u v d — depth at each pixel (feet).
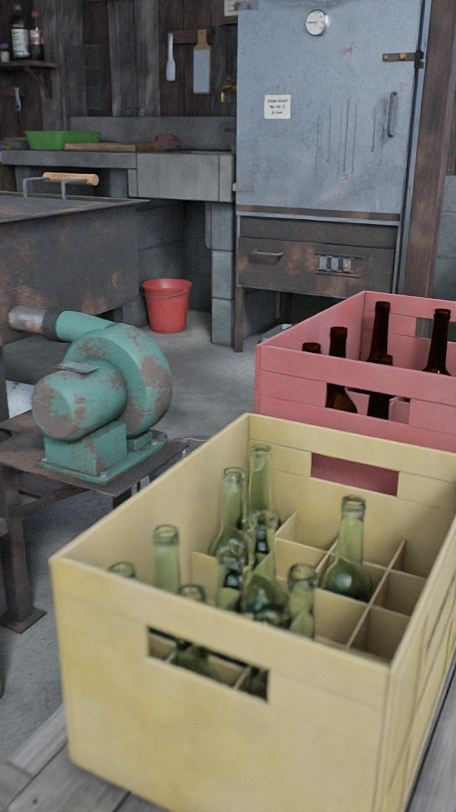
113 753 2.088
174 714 1.904
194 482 2.586
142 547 2.330
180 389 8.919
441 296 10.654
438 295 10.670
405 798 2.049
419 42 7.991
